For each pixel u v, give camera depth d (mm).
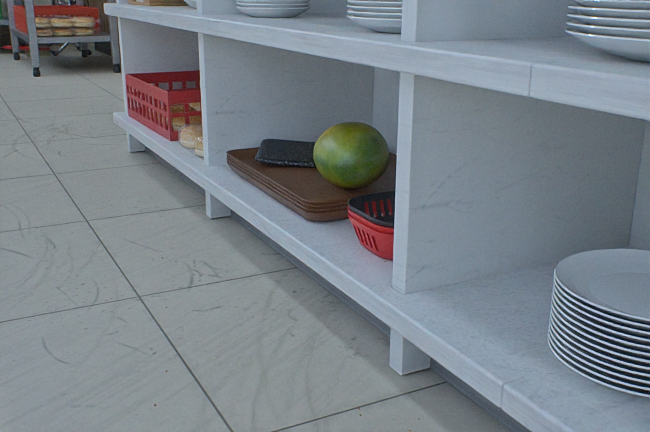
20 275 1292
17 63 4521
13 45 4673
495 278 983
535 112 949
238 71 1534
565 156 996
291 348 1043
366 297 949
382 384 951
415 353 967
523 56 681
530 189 982
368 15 949
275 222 1203
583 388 718
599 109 573
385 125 1673
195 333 1085
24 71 4134
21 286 1246
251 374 973
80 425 859
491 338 817
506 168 952
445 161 903
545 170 986
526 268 1018
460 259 958
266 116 1592
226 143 1566
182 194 1787
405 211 902
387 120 1662
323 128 1665
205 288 1243
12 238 1476
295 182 1359
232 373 975
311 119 1645
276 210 1266
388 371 983
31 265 1338
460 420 875
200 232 1519
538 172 981
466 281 972
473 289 947
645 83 532
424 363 979
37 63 3890
